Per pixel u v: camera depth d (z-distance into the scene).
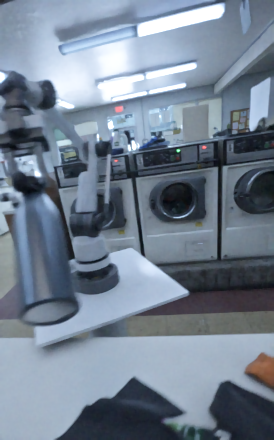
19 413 0.477
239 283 2.174
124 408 0.433
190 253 2.256
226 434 0.373
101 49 4.153
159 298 0.709
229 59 5.869
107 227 2.187
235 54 5.562
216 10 3.242
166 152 1.927
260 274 2.109
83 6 2.870
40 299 0.288
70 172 2.074
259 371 0.455
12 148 0.454
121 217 2.172
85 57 4.377
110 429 0.417
